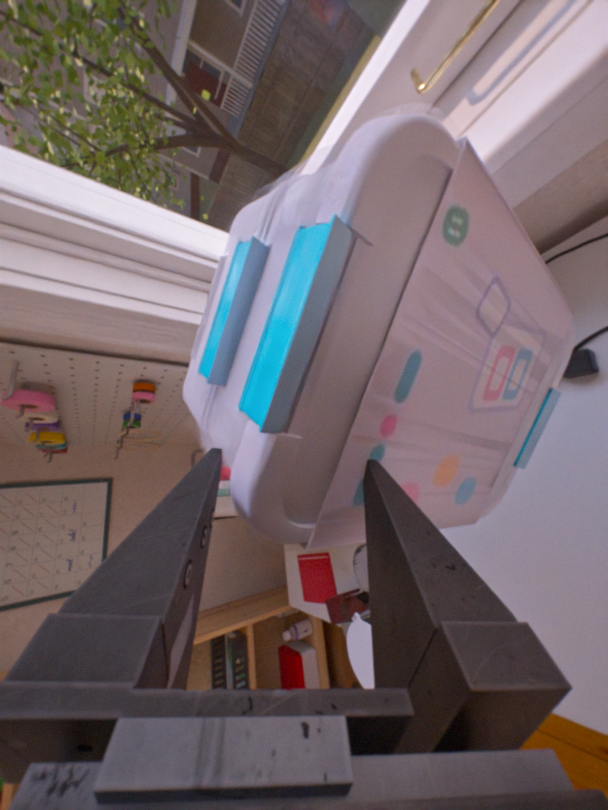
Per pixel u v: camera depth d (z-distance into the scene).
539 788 0.053
